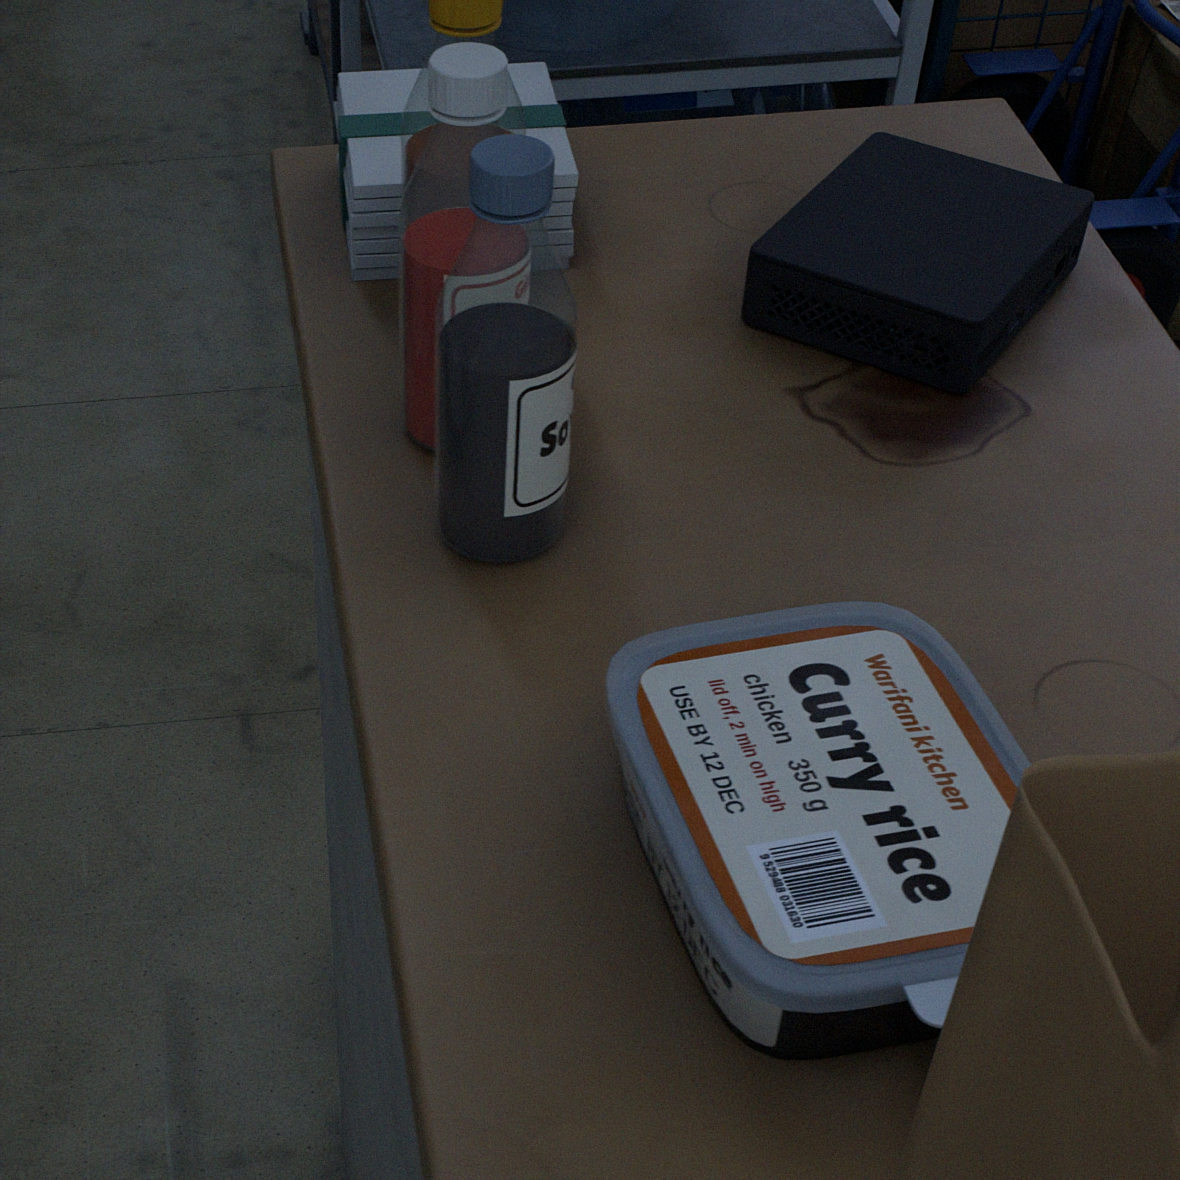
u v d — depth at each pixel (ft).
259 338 8.385
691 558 2.655
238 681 6.924
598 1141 2.022
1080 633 2.538
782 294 2.954
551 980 2.166
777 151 3.396
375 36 7.199
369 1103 3.874
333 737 3.934
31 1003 5.963
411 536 2.698
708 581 2.622
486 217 2.325
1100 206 7.621
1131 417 2.854
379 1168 3.729
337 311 3.081
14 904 6.235
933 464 2.787
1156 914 1.333
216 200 9.171
